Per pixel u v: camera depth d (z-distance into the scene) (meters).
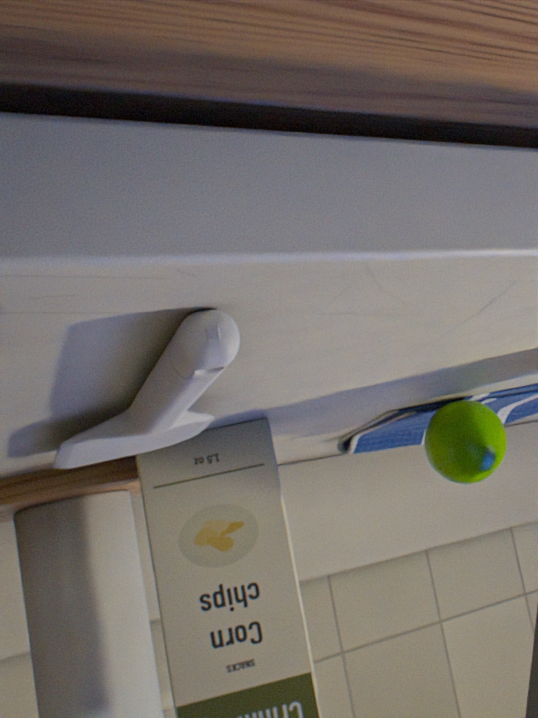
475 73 0.381
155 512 0.587
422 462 1.059
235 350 0.324
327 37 0.341
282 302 0.341
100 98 0.289
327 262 0.305
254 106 0.317
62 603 0.639
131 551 0.672
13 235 0.247
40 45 0.277
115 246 0.262
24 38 0.275
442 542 1.046
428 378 0.610
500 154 0.360
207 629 0.578
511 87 0.391
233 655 0.577
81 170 0.262
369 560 0.987
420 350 0.502
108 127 0.271
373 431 0.812
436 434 0.722
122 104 0.296
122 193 0.268
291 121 0.335
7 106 0.281
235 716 0.570
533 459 1.154
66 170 0.260
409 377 0.587
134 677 0.645
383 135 0.365
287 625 0.586
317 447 0.881
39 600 0.642
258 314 0.350
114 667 0.639
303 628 0.587
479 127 0.379
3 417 0.425
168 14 0.305
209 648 0.575
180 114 0.311
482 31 0.390
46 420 0.455
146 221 0.270
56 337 0.318
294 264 0.299
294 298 0.339
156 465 0.593
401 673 0.987
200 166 0.284
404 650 0.997
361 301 0.366
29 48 0.275
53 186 0.257
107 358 0.362
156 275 0.278
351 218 0.312
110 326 0.320
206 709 0.568
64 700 0.628
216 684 0.572
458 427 0.718
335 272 0.318
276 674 0.579
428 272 0.346
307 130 0.345
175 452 0.596
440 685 1.010
